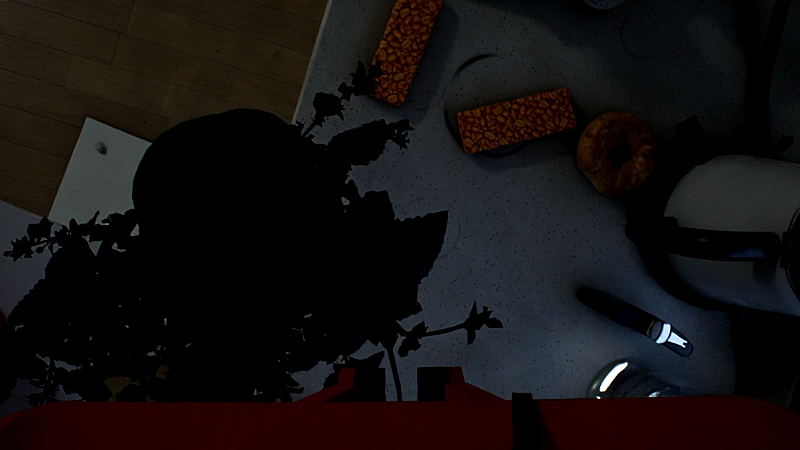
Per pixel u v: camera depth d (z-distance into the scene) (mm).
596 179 710
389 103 706
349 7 698
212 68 1518
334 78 702
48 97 1497
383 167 713
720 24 728
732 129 737
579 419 165
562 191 728
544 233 730
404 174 715
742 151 721
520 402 171
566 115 707
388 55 690
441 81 710
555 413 169
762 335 758
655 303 745
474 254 727
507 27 711
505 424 164
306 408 174
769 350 760
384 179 714
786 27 733
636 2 719
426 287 726
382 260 241
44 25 1484
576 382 746
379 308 216
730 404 171
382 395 213
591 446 152
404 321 727
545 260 733
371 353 727
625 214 735
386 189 715
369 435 160
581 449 151
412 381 732
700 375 756
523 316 736
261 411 172
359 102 706
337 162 310
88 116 1506
